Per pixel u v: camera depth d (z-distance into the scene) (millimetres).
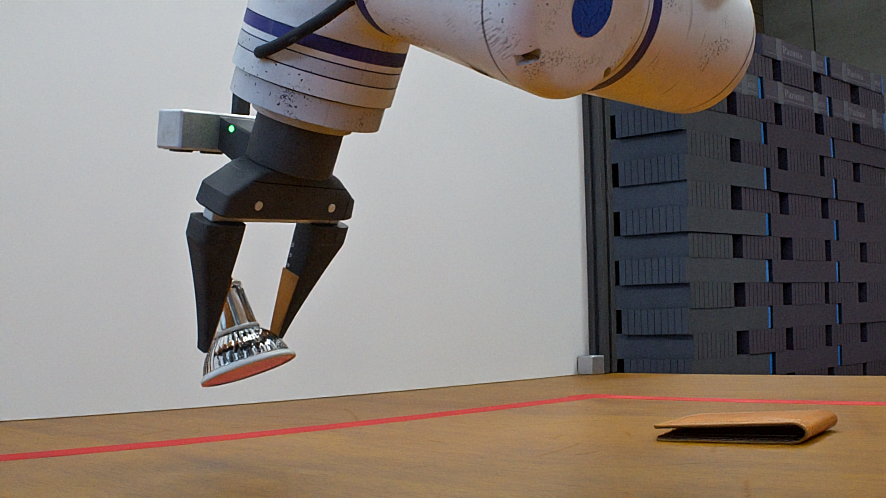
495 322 1503
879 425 827
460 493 592
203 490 610
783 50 2928
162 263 1139
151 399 1121
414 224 1403
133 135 1120
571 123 1644
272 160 669
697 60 652
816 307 2984
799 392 1172
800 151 2959
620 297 2694
